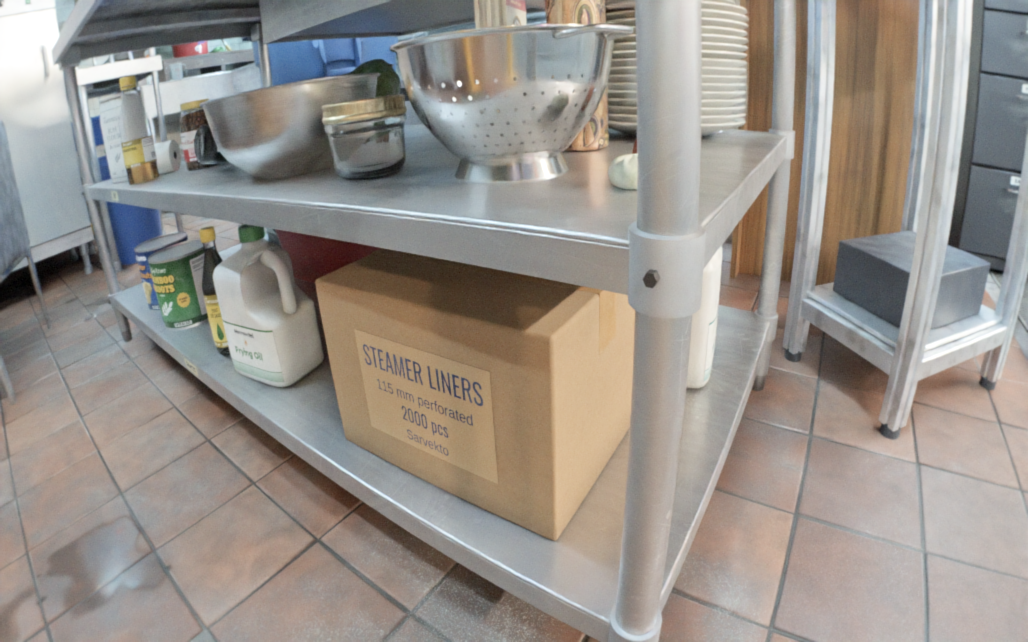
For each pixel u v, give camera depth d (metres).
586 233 0.326
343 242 1.181
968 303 0.815
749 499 0.730
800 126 1.304
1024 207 0.735
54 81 1.820
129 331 1.398
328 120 0.558
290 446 0.725
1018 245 0.759
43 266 2.412
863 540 0.616
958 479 0.669
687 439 0.644
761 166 0.549
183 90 3.691
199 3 1.130
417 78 0.446
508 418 0.494
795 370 1.028
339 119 0.549
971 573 0.516
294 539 0.718
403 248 0.432
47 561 0.632
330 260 1.198
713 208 0.367
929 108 0.931
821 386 0.963
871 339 0.822
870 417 0.852
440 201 0.439
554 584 0.469
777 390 0.972
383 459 0.654
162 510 0.763
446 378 0.526
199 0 1.100
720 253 0.725
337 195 0.512
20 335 1.527
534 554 0.504
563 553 0.502
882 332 0.817
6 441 0.927
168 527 0.729
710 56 0.666
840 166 1.268
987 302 1.220
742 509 0.712
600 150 0.657
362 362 0.605
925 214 0.667
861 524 0.641
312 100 0.611
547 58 0.409
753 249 1.500
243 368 0.851
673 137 0.267
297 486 0.825
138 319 1.169
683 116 0.263
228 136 0.616
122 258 2.229
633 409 0.341
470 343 0.491
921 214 0.674
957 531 0.583
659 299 0.295
